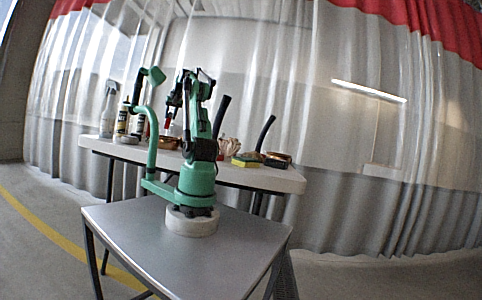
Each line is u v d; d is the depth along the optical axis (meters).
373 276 1.044
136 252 0.327
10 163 1.596
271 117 1.035
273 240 0.484
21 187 1.232
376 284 0.949
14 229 0.725
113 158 0.728
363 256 1.338
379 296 0.824
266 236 0.503
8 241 0.608
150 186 0.514
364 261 1.258
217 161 0.707
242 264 0.363
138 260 0.305
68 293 0.555
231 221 0.569
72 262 0.758
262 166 0.768
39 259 0.645
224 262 0.361
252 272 0.340
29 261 0.589
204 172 0.455
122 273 0.841
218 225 0.528
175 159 0.629
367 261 1.255
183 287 0.268
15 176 1.364
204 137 0.484
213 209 0.523
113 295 0.669
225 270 0.335
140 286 0.792
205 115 0.522
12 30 1.262
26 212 0.952
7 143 1.652
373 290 0.892
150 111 0.549
